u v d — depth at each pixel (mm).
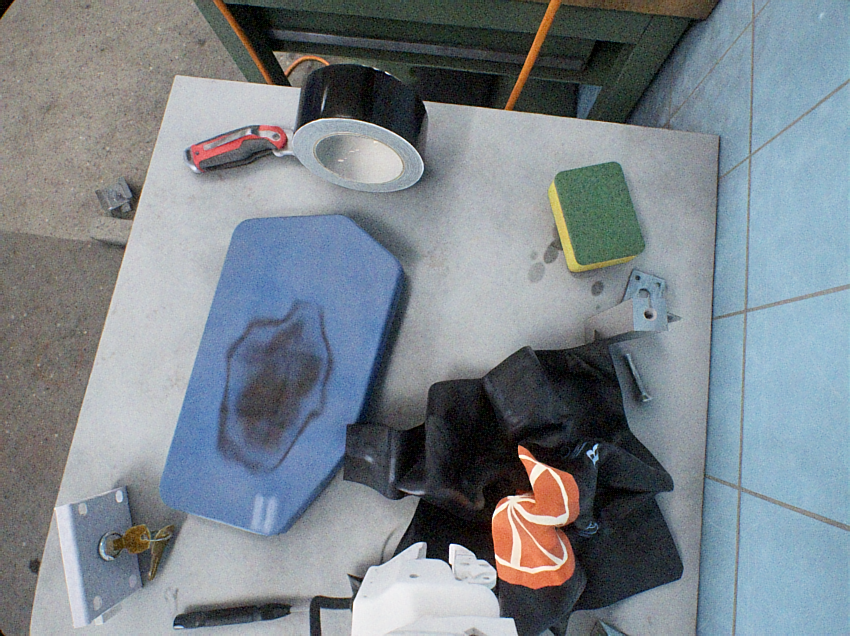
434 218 395
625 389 365
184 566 350
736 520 310
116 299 391
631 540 337
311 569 347
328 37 642
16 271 1314
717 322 368
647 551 334
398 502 354
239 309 355
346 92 290
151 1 1469
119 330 386
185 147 415
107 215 1337
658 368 367
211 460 335
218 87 425
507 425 312
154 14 1459
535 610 259
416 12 516
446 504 290
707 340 370
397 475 316
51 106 1410
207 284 391
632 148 402
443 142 408
